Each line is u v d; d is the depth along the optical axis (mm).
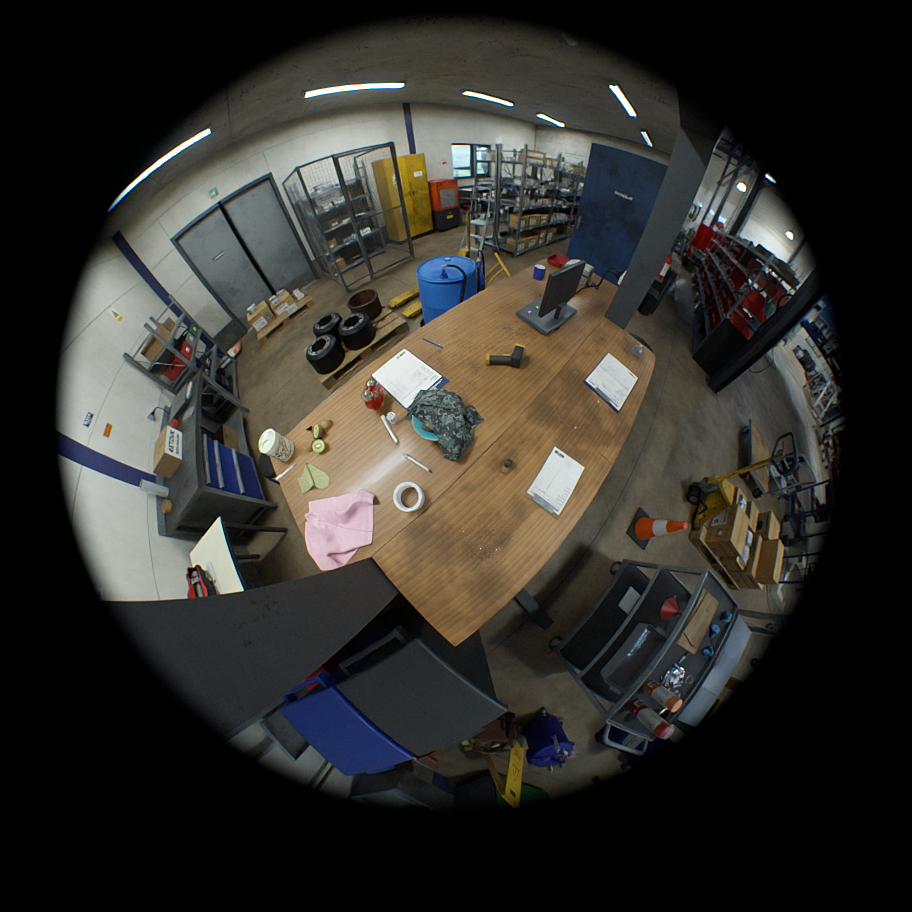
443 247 3673
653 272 683
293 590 261
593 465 713
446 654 532
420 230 3938
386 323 2364
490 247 3575
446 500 706
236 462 1351
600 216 1734
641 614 635
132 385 707
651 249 613
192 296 1793
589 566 1233
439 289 1479
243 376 2480
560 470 716
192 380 1309
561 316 1038
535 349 986
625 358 939
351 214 2171
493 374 930
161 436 794
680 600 592
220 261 1920
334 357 2001
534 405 848
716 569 843
